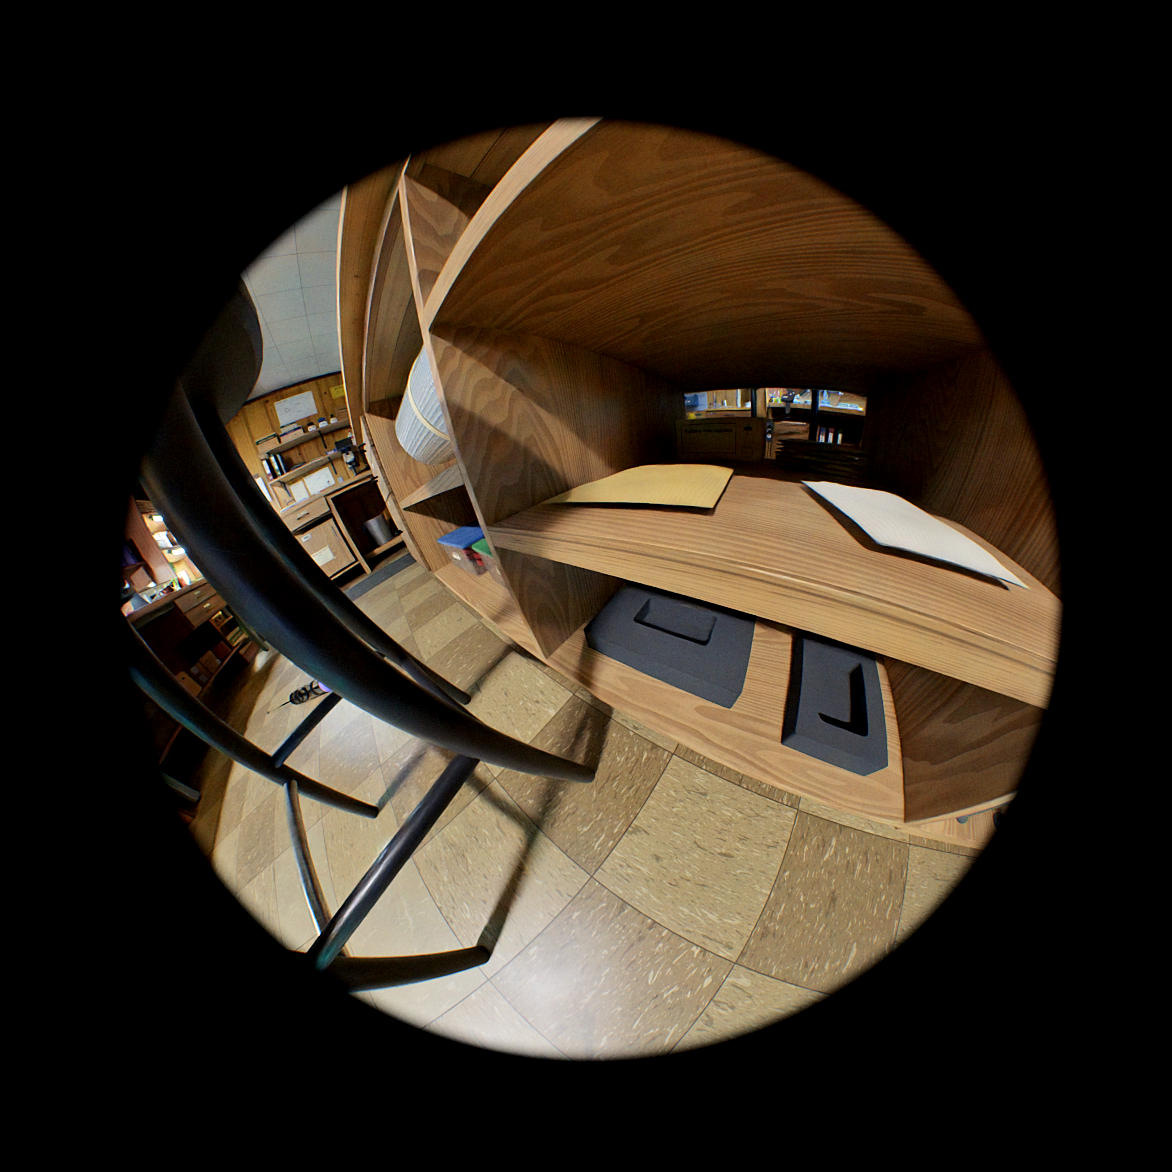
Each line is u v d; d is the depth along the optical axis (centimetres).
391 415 52.2
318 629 6.1
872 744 11.5
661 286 10.9
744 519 13.5
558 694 44.2
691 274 8.8
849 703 18.1
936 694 8.4
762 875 12.1
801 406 102.2
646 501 16.3
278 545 11.0
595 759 32.1
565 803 26.5
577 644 39.9
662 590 41.4
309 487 124.8
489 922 11.0
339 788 23.7
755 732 21.1
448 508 82.8
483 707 43.2
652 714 26.9
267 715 35.6
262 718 33.8
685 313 15.3
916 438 12.7
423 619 77.0
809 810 16.3
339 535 133.3
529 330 17.0
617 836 21.6
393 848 6.7
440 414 31.3
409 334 25.9
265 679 53.7
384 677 8.8
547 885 16.2
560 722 38.8
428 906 11.0
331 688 6.5
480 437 19.6
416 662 31.2
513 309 12.5
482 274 7.2
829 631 7.2
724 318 15.1
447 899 12.7
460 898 13.2
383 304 14.5
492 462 21.7
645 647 31.2
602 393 30.8
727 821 19.8
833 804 11.1
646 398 41.2
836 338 11.3
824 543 9.3
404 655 28.8
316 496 105.6
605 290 11.7
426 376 23.4
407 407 33.4
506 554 26.7
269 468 79.0
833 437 111.3
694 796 24.1
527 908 13.3
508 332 16.2
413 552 95.4
